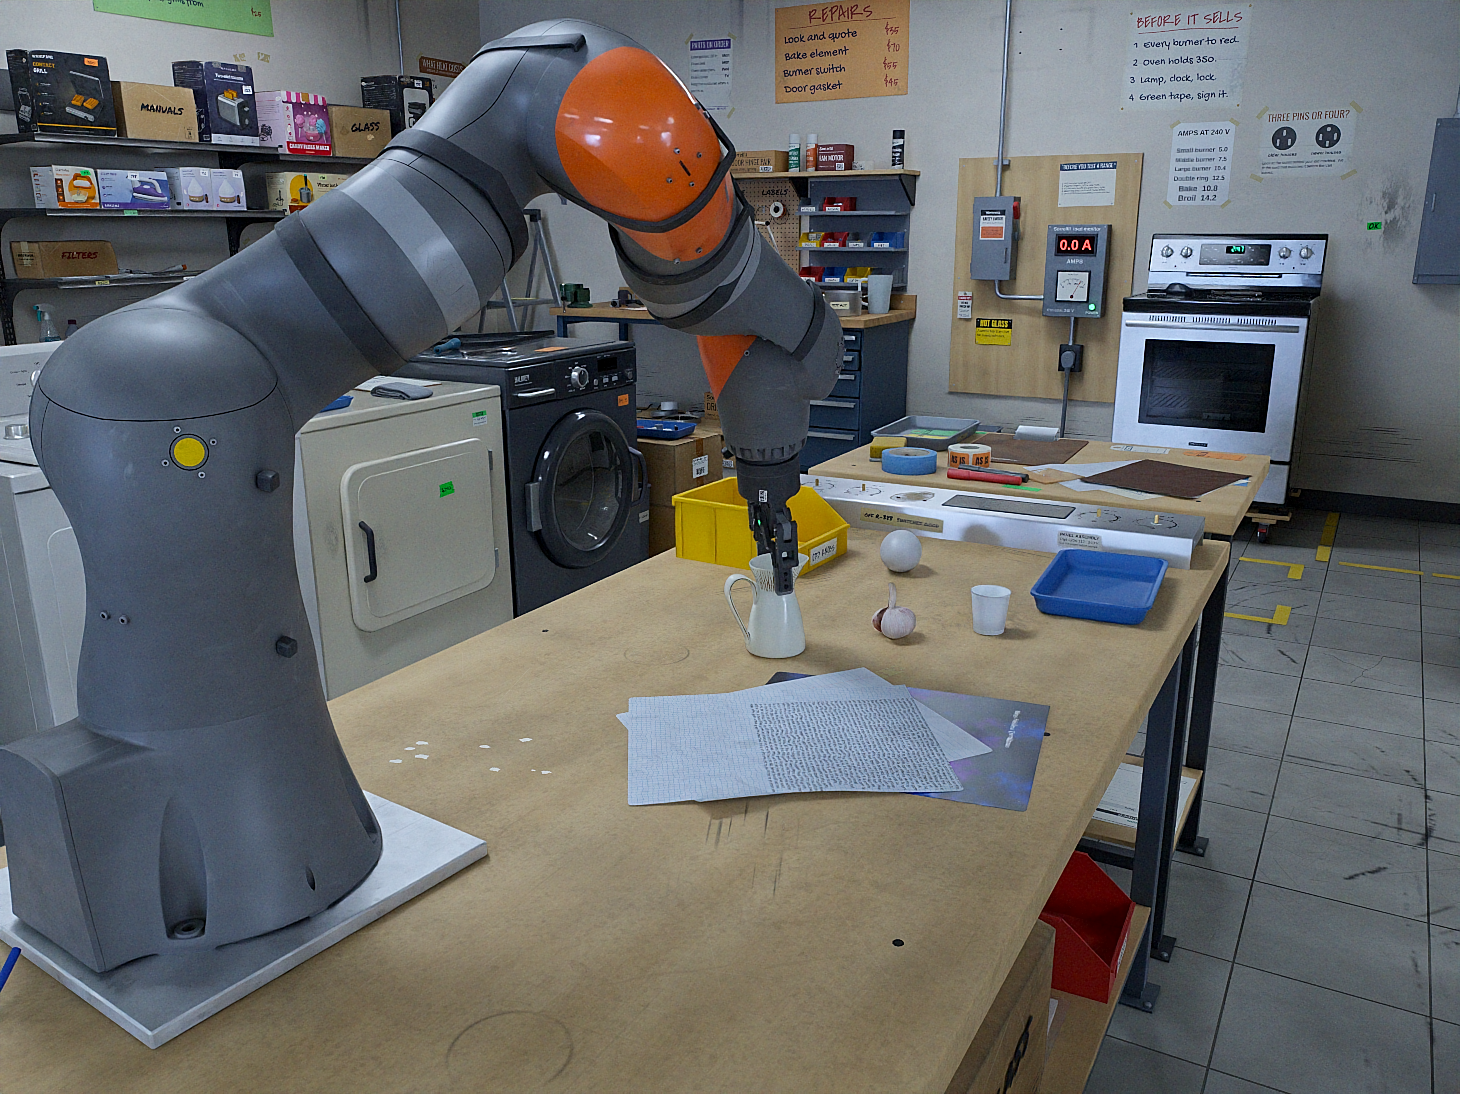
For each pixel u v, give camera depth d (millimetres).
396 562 3106
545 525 3609
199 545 769
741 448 1322
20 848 829
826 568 1787
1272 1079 1919
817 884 934
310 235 840
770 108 6596
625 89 879
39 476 2257
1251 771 2993
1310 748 3121
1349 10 5141
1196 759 2568
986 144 6054
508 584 3573
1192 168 5601
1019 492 2117
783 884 935
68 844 782
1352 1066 1947
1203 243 5422
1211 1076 1926
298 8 6240
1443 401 5320
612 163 887
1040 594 1562
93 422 739
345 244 833
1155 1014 2078
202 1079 724
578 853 982
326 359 883
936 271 6347
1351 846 2632
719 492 1927
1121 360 5177
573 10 7073
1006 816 1040
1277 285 5318
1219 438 5052
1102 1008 1790
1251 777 2960
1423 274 5151
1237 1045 1998
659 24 6812
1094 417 6115
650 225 936
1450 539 5155
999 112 5983
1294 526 5385
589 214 7369
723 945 856
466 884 936
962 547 1898
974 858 972
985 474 2181
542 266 7647
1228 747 3130
